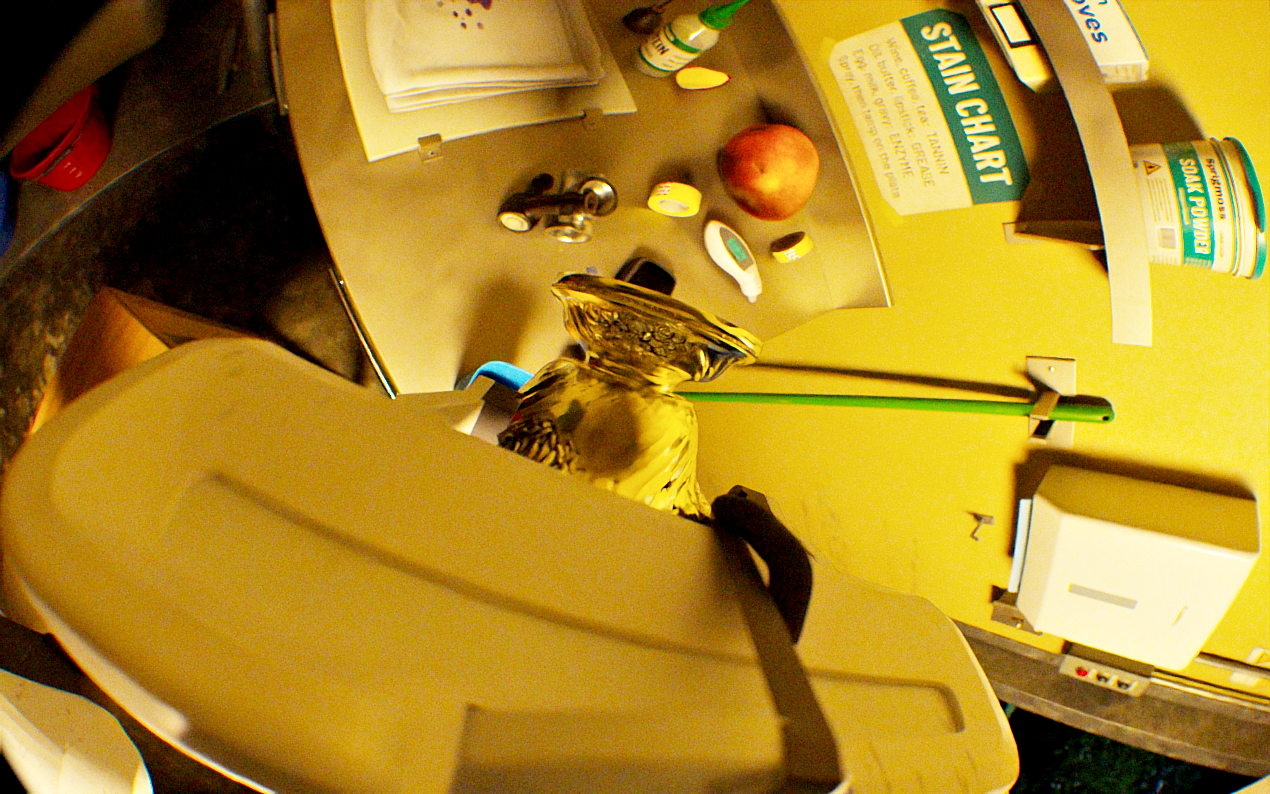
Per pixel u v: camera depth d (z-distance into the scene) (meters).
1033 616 0.594
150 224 0.509
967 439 0.680
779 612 0.078
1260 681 0.317
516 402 0.120
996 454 0.651
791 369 0.895
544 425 0.133
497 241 0.394
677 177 0.493
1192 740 0.390
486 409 0.113
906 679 0.083
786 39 0.435
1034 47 0.193
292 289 0.846
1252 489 0.323
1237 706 0.357
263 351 0.061
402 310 0.356
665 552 0.083
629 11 0.386
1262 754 0.233
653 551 0.081
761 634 0.061
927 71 0.375
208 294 0.696
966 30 0.298
